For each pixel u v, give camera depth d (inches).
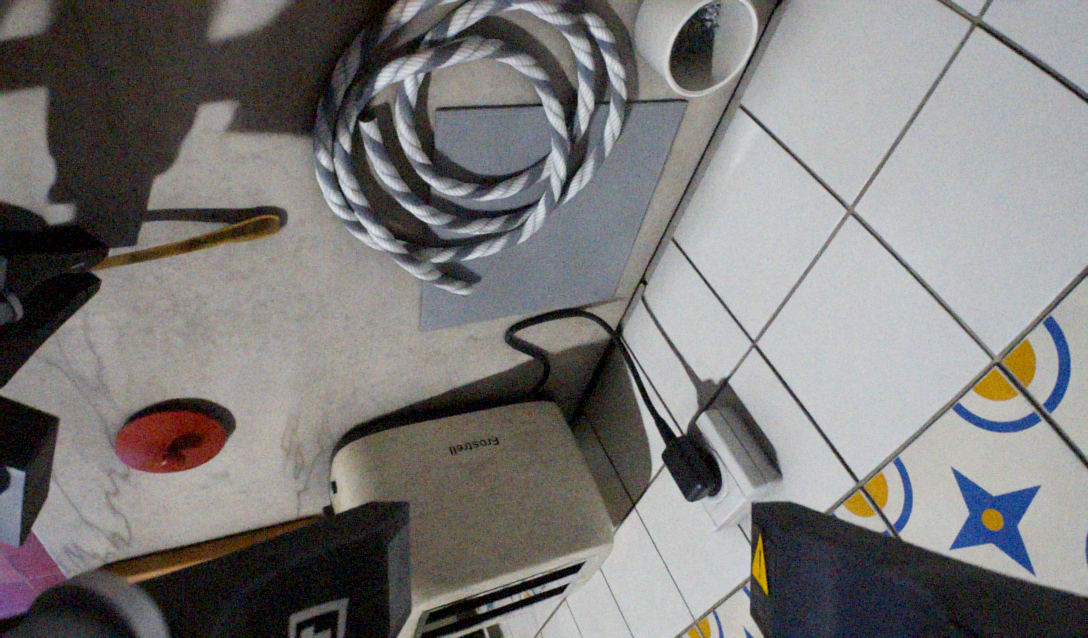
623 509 29.46
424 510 23.11
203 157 14.47
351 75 14.07
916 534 16.39
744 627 22.95
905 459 16.48
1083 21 11.22
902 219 15.73
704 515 22.18
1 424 9.47
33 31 10.91
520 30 15.40
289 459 24.93
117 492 22.08
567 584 27.00
